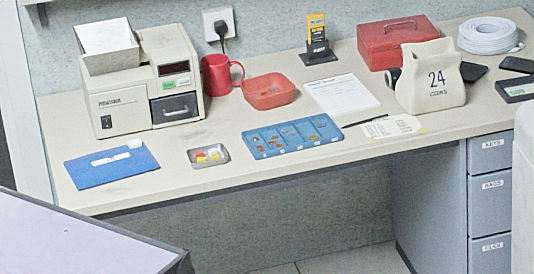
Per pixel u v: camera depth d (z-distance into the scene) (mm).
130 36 3424
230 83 3550
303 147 3242
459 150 3344
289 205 4037
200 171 3195
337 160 3219
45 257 2387
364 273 4051
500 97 3404
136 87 3331
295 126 3323
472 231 3447
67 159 3306
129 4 3594
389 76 3462
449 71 3347
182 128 3401
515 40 3632
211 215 3980
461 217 3439
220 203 3968
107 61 3318
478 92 3439
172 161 3251
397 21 3685
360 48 3679
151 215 3848
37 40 3572
